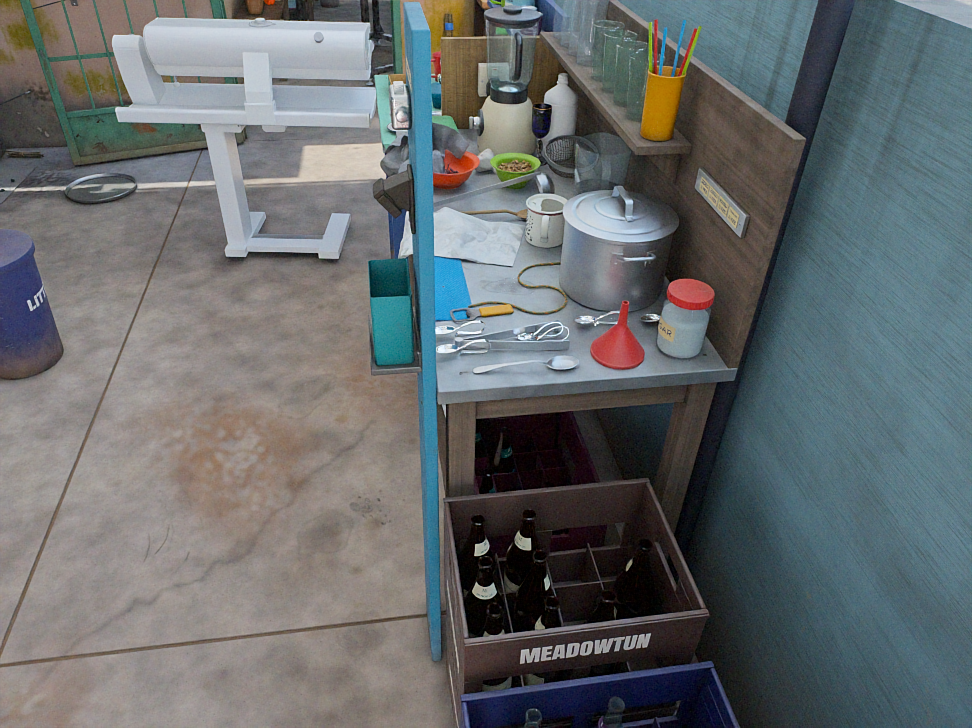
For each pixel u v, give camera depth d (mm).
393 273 1253
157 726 1614
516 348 1329
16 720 1616
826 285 1155
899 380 1007
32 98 4055
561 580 1561
